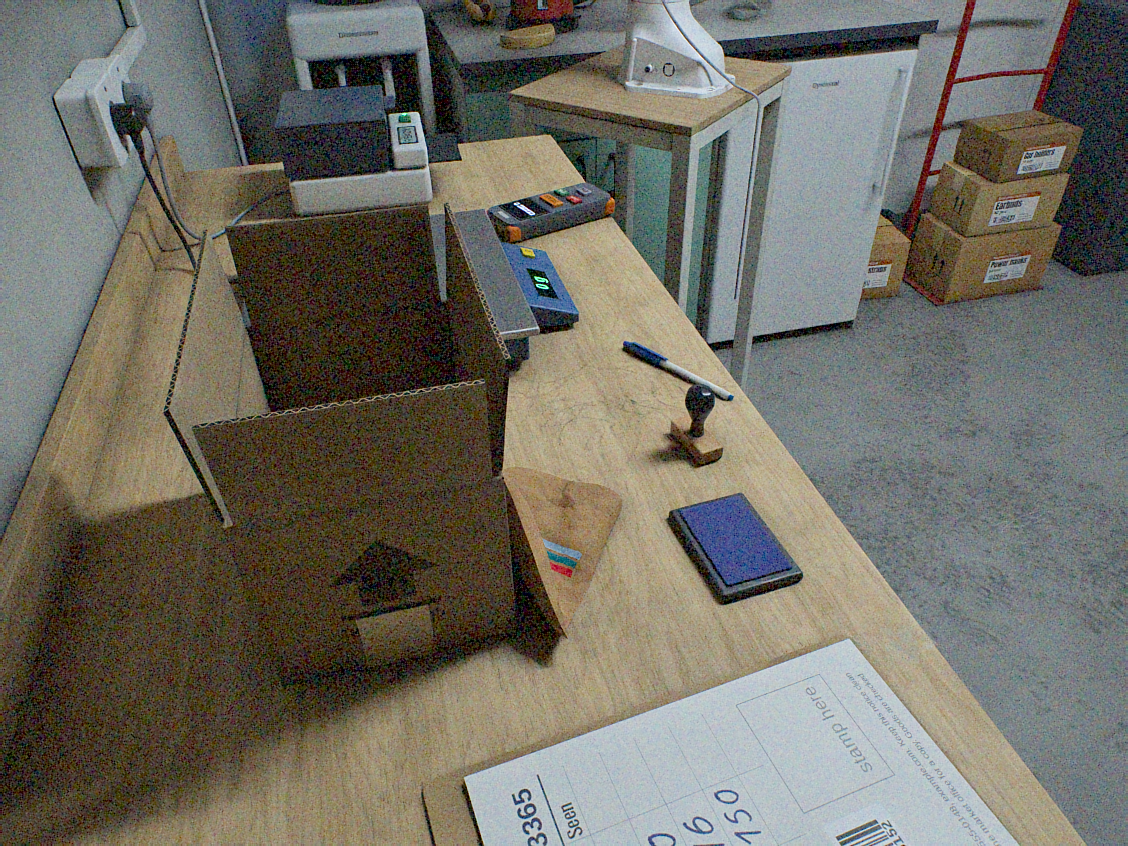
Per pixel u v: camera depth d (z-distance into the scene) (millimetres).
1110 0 2654
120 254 977
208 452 431
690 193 1433
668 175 2103
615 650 586
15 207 736
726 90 1503
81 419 742
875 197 2301
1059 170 2519
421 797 504
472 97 1867
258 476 452
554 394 837
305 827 491
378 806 500
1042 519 1912
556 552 651
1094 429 2171
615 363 880
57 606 630
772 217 2254
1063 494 1977
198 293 531
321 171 1156
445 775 512
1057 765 1439
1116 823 1359
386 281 663
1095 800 1390
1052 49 2758
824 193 2251
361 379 708
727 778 505
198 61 1798
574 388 845
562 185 1281
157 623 615
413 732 539
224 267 1078
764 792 498
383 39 1893
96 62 977
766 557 639
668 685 563
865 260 2424
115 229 1007
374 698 559
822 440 2157
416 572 534
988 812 486
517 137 1568
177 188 1281
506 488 573
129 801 507
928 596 1738
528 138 1457
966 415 2229
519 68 1824
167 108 1411
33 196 780
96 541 684
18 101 787
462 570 544
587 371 869
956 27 2624
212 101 1884
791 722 534
